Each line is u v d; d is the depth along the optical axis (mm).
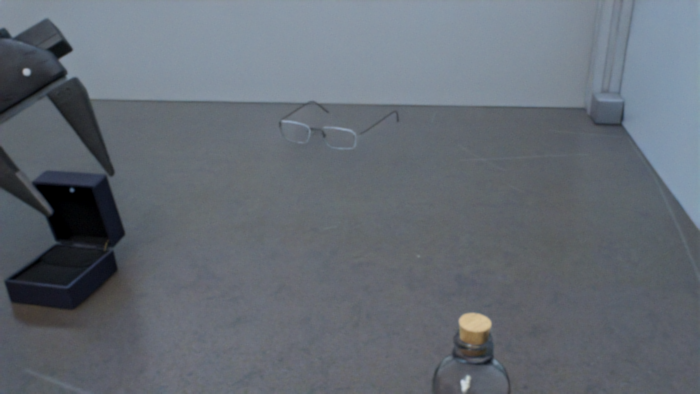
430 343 444
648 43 769
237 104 1032
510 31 924
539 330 454
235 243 589
